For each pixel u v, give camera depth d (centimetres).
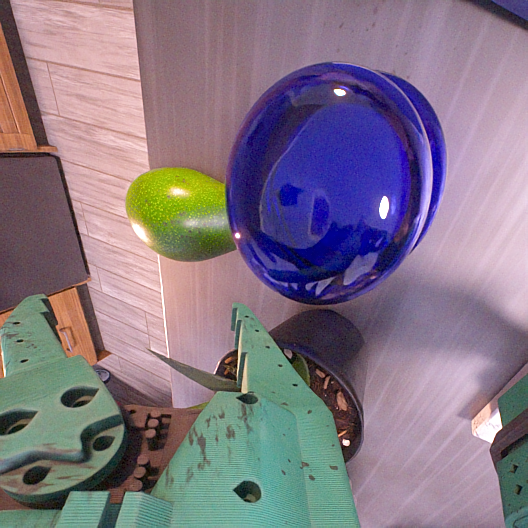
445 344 20.3
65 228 136.0
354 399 15.7
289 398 7.8
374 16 13.6
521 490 11.0
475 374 20.5
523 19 12.0
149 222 18.0
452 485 26.8
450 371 21.1
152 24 17.6
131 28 88.6
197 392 36.2
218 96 18.1
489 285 17.3
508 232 15.7
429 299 19.2
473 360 20.0
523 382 14.6
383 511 33.1
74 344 166.4
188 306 28.9
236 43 16.3
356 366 18.6
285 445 6.1
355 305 21.5
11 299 127.8
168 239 18.5
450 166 15.3
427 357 21.3
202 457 5.1
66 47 100.0
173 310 30.2
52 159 121.1
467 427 23.0
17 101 106.4
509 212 15.3
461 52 13.1
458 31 12.8
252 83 17.0
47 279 137.8
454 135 14.6
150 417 6.6
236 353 19.1
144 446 6.1
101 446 5.5
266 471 5.3
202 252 19.6
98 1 88.5
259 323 11.0
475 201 15.6
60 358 8.0
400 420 25.3
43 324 9.0
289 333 18.1
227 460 5.1
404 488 29.6
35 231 125.7
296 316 21.8
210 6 16.0
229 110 18.3
